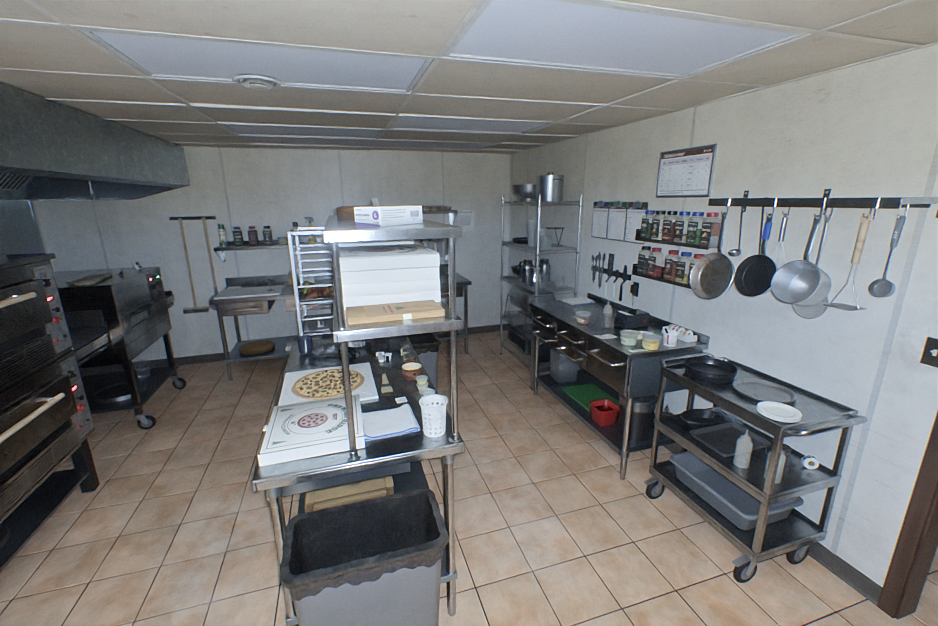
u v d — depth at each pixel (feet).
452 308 4.889
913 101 5.405
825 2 4.037
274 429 5.345
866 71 5.846
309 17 4.255
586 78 6.563
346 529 4.907
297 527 4.676
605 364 9.087
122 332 10.422
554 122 10.233
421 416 5.958
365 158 15.887
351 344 8.576
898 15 4.365
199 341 15.730
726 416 8.348
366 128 10.880
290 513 8.234
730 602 6.325
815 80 6.462
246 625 6.060
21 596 6.546
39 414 6.748
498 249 18.386
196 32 4.588
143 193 13.959
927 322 5.457
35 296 6.897
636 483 8.974
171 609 6.310
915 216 5.481
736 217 7.932
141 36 4.727
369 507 4.938
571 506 8.324
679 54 5.523
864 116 5.911
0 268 6.643
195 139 12.522
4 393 6.509
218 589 6.628
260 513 8.228
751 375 7.586
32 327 7.076
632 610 6.219
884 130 5.712
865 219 5.675
